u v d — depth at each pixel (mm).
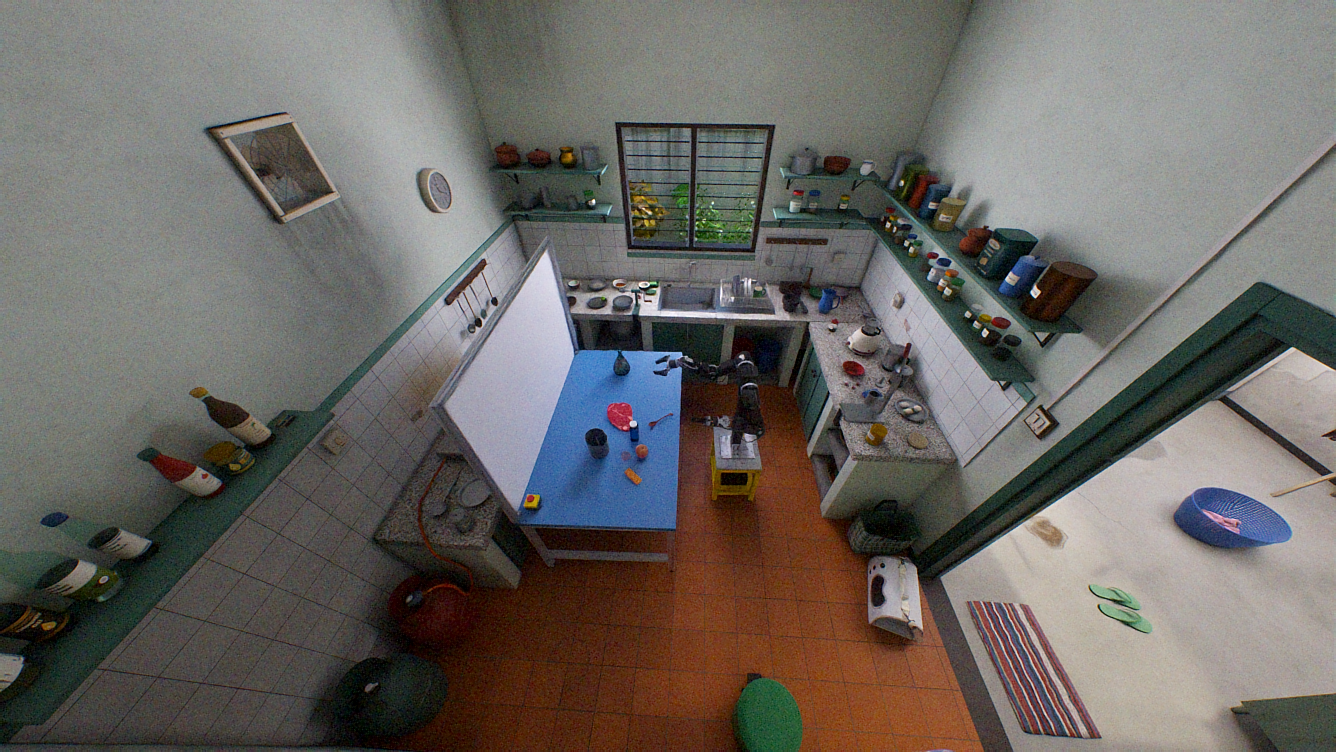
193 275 1192
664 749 1872
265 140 1394
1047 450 1602
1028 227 1738
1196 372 1138
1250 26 1055
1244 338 1042
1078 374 1476
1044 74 1688
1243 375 1129
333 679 1720
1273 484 2965
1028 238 1629
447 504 2039
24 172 887
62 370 951
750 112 2603
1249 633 2238
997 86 1955
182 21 1144
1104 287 1404
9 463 882
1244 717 1966
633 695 2022
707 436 3290
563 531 2672
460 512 1875
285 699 1514
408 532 1926
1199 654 2162
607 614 2298
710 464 3082
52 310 933
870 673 2094
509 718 1953
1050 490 1638
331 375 1661
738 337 4015
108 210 1015
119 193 1033
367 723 1640
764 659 2138
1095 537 2654
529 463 2169
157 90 1097
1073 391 1503
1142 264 1287
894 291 2871
